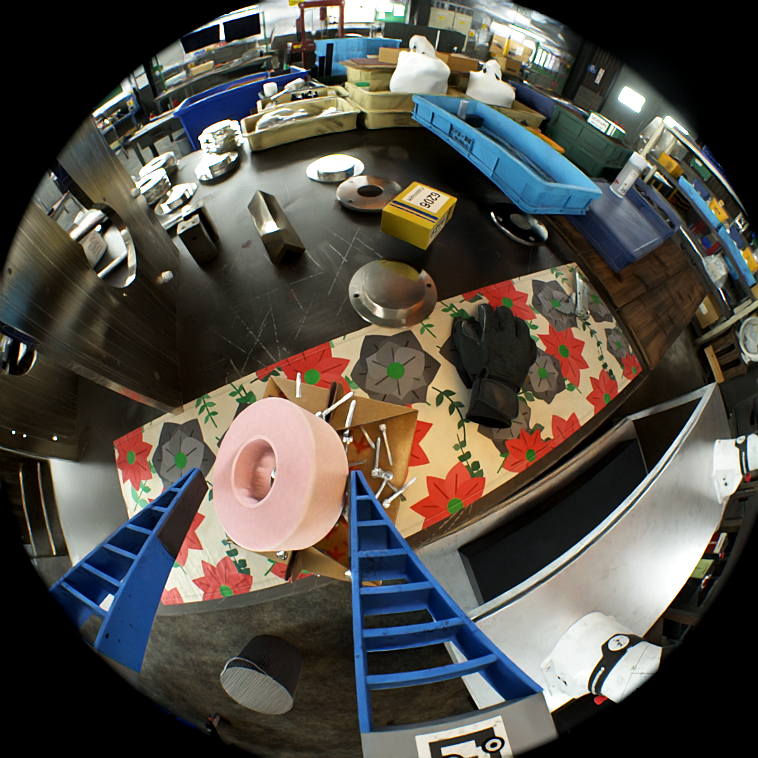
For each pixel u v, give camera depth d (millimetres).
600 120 657
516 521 776
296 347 447
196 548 324
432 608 62
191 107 712
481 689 236
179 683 487
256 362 434
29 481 661
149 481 348
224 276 489
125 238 292
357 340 456
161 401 334
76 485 311
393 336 463
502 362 384
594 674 151
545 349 479
